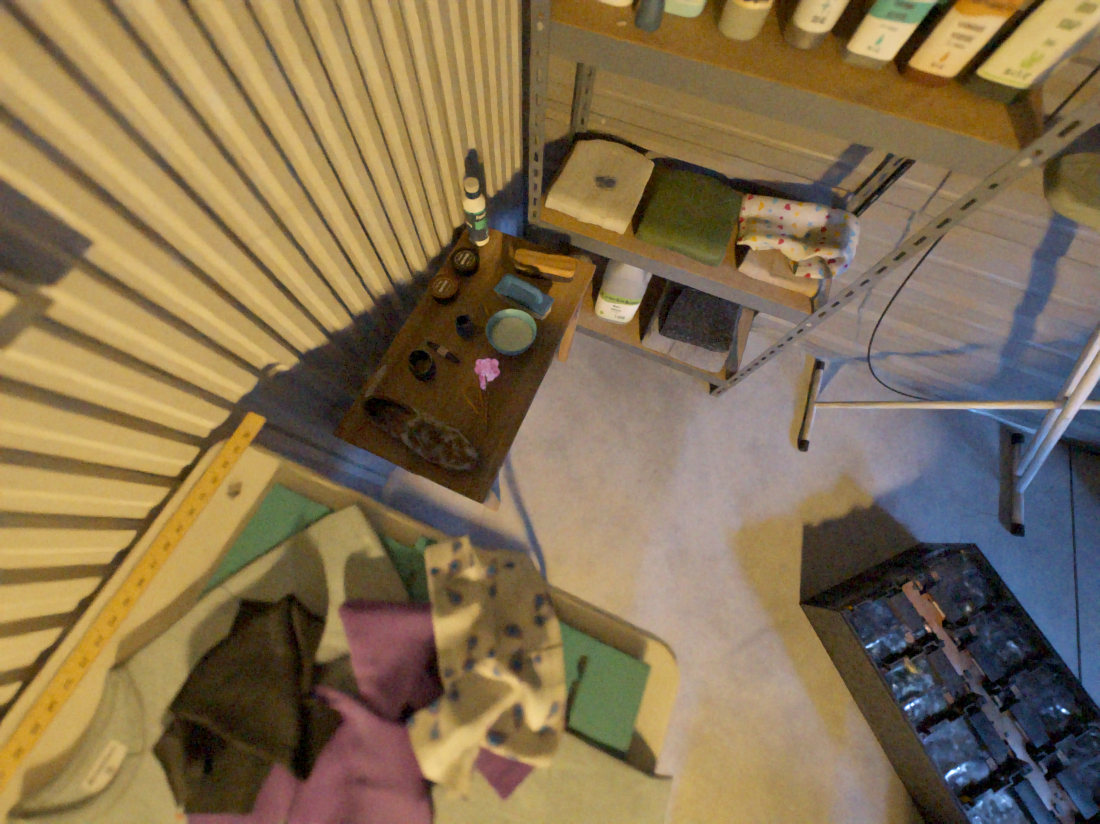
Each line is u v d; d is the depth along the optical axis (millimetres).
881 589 1050
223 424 576
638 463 1299
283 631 428
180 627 455
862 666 1000
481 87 859
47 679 447
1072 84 671
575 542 1209
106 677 439
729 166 1017
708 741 1039
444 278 909
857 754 1034
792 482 1284
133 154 363
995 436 1351
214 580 476
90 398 418
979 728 935
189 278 451
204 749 398
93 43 316
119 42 326
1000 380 1236
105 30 317
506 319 872
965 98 553
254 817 392
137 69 343
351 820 386
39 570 437
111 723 423
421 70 678
